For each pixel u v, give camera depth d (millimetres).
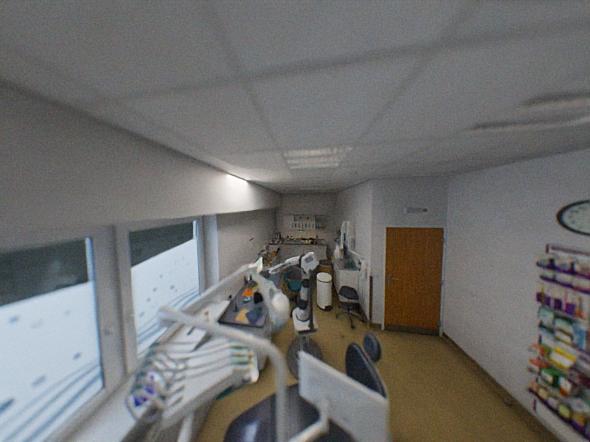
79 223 593
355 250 3131
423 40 348
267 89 489
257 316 1871
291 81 459
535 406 1303
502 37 342
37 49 355
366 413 672
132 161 776
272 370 1837
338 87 485
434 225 2197
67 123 565
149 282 1243
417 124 723
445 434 1312
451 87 492
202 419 1398
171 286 1444
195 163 1217
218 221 1898
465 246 1926
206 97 522
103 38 334
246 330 1808
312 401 811
